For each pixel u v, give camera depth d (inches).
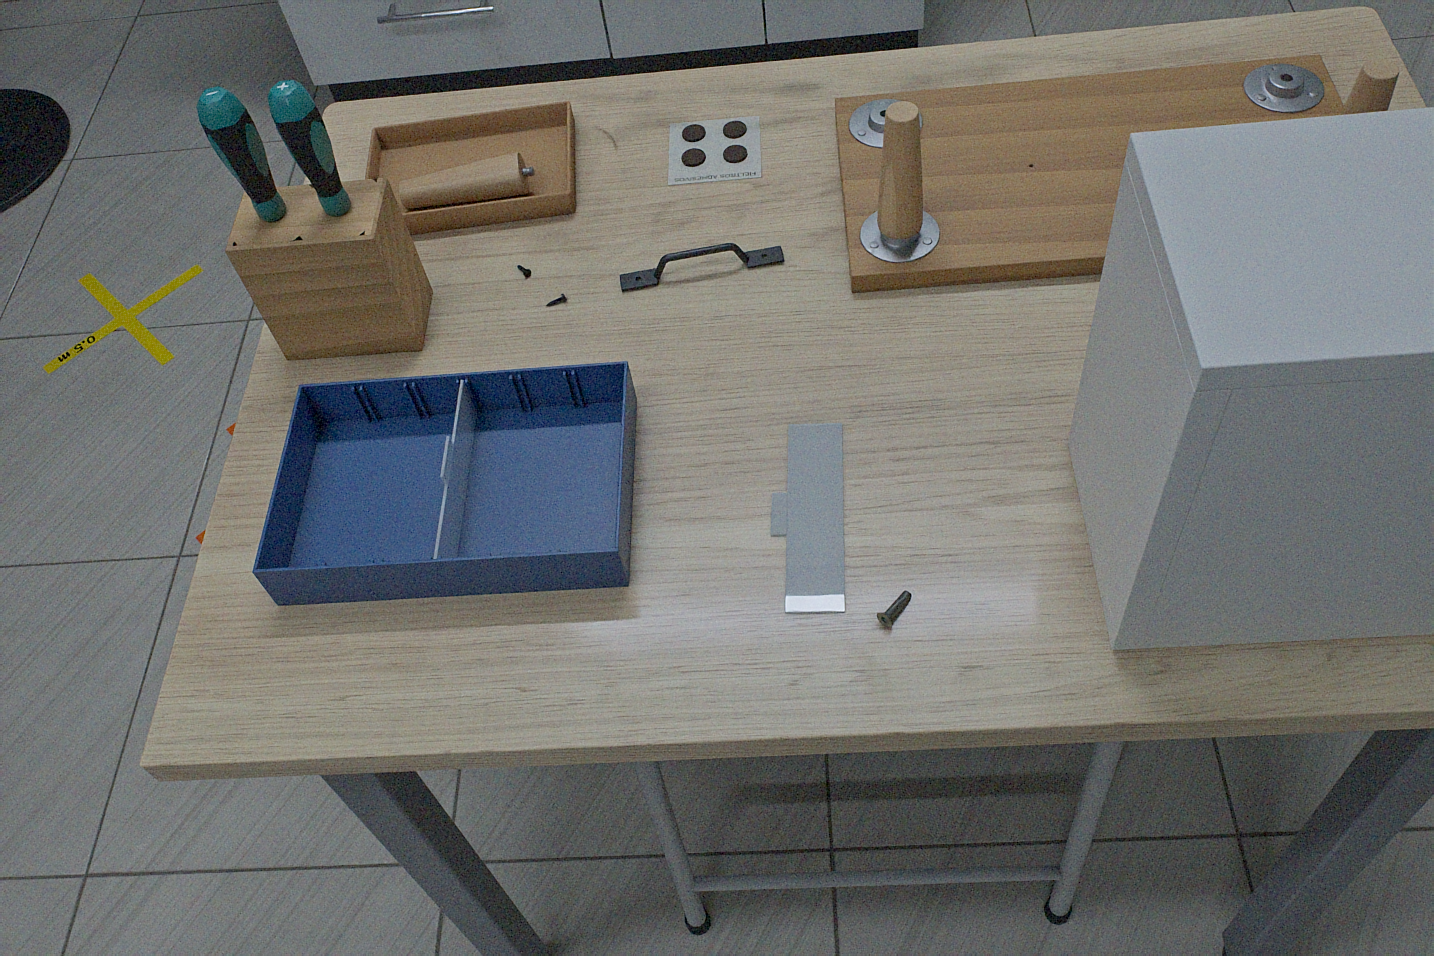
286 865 59.08
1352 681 27.37
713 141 40.35
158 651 66.92
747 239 37.58
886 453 32.37
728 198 38.73
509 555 29.83
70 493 74.14
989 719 27.80
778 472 32.40
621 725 28.71
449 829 41.37
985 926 53.91
